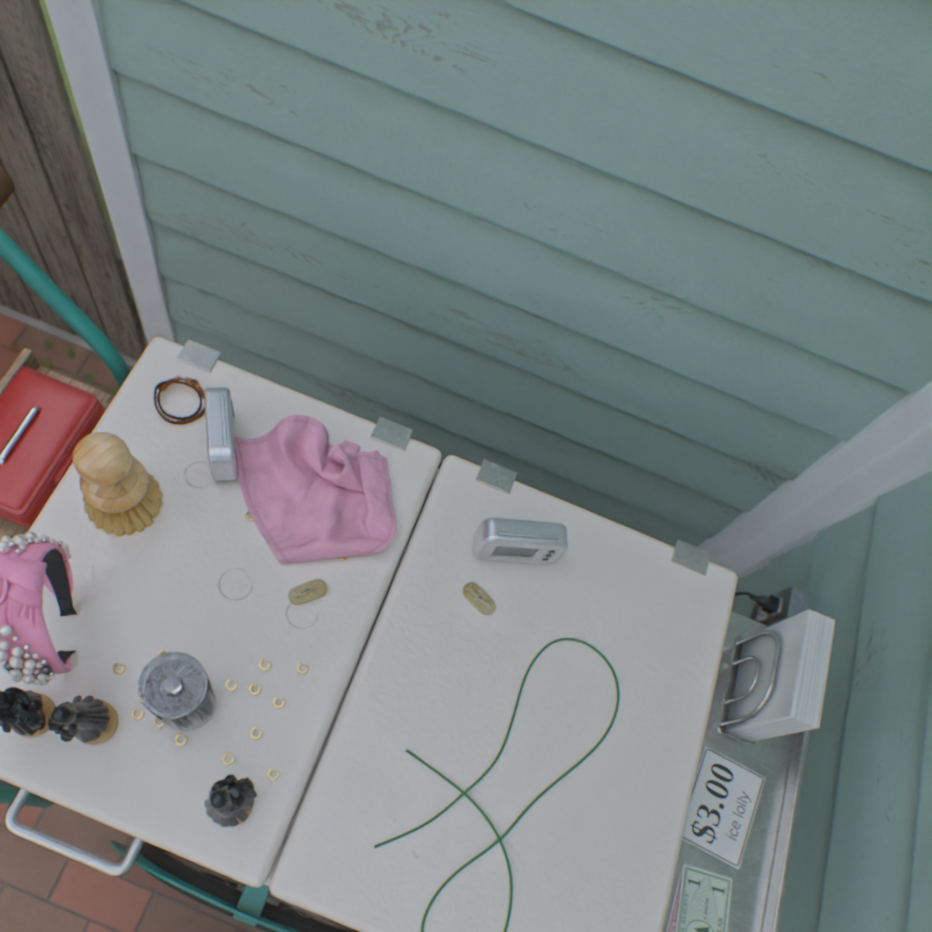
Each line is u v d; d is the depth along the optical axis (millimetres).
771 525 1464
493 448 1607
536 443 1541
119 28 1028
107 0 1000
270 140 1108
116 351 865
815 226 910
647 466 1460
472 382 1436
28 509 797
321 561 806
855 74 758
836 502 1269
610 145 915
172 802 702
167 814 698
